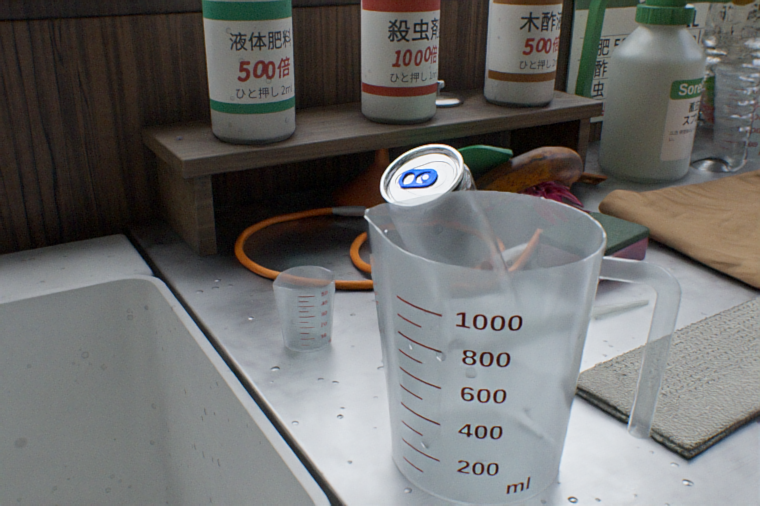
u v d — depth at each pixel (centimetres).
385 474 43.8
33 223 77.7
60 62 73.9
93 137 77.8
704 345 56.5
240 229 79.7
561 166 80.4
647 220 77.1
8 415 66.9
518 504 41.6
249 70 69.6
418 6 75.8
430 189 46.7
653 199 84.3
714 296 65.5
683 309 63.2
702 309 63.2
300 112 85.7
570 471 44.1
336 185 93.7
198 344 57.8
